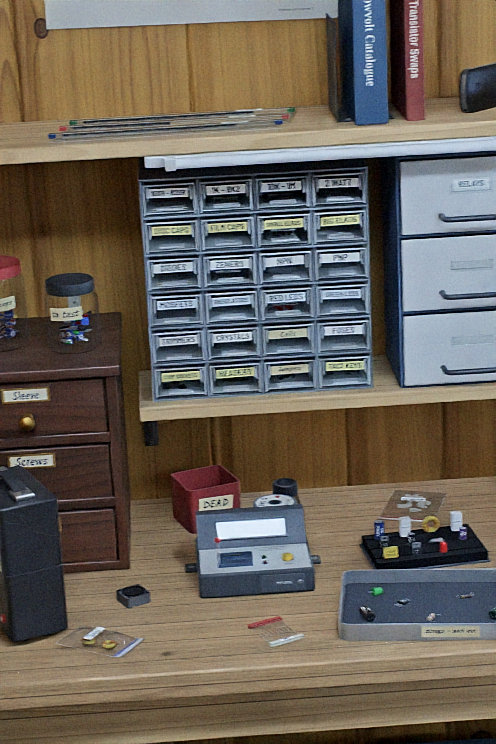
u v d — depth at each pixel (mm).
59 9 2381
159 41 2407
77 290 2306
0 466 2313
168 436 2584
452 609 2195
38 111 2429
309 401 2400
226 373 2402
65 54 2405
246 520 2348
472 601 2214
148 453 2590
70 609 2259
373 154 2253
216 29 2406
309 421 2590
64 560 2359
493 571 2263
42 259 2494
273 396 2407
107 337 2396
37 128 2370
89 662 2116
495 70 2337
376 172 2481
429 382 2407
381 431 2601
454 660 2098
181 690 2088
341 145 2267
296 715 2153
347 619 2182
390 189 2390
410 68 2268
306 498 2579
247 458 2602
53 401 2289
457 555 2327
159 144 2249
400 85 2329
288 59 2425
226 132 2274
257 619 2205
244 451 2598
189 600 2268
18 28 2391
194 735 2153
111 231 2484
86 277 2333
